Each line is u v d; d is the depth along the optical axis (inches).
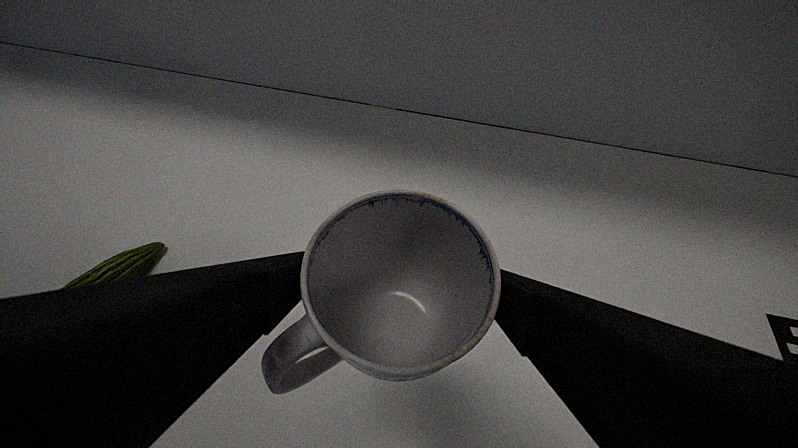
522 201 13.13
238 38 15.93
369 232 4.56
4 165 15.98
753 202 12.54
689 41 10.13
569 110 13.69
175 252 12.63
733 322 10.12
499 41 12.01
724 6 9.13
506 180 13.79
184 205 13.94
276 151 15.53
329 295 4.20
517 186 13.58
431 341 4.72
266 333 2.64
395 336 4.89
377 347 4.71
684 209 12.52
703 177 13.34
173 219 13.54
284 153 15.42
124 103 18.39
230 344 2.08
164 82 19.38
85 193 14.64
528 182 13.67
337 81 16.42
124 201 14.24
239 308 2.16
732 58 10.18
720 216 12.26
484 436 8.81
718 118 12.00
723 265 11.17
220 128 16.71
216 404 9.58
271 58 16.44
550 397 9.24
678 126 12.78
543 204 13.00
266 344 10.48
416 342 4.81
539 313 2.47
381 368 2.65
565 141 14.90
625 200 12.90
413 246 4.98
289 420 9.26
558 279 11.20
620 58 11.22
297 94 18.01
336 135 15.94
